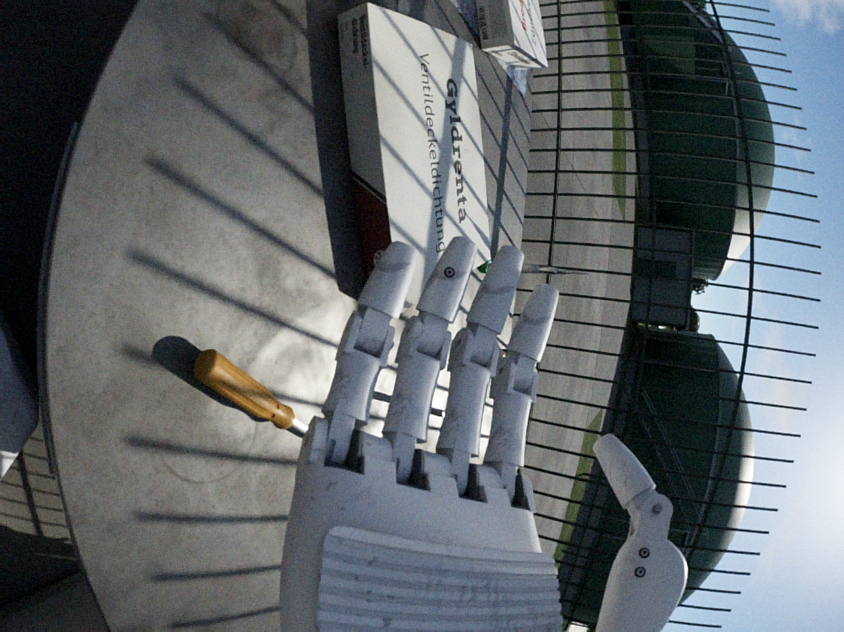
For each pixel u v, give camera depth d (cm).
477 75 44.4
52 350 12.3
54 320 12.4
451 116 34.4
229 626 21.3
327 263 28.6
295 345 26.9
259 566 24.5
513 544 10.2
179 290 18.8
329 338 29.7
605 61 724.1
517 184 59.1
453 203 36.6
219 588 21.0
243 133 20.5
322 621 6.1
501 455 13.1
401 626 6.8
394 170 28.6
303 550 7.6
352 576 7.2
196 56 16.1
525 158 61.2
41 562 48.4
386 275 12.4
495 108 49.7
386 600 7.1
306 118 24.4
